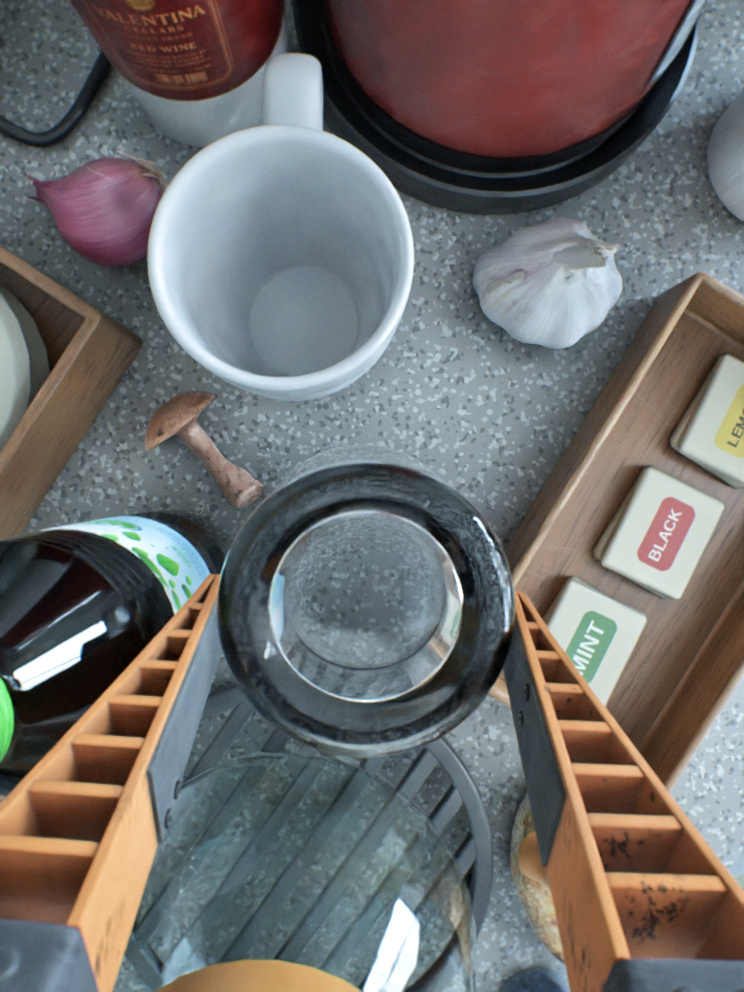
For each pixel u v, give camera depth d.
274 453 0.314
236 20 0.226
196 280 0.251
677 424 0.311
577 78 0.230
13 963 0.083
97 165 0.274
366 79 0.267
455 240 0.312
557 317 0.274
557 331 0.278
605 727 0.129
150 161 0.309
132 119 0.308
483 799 0.320
